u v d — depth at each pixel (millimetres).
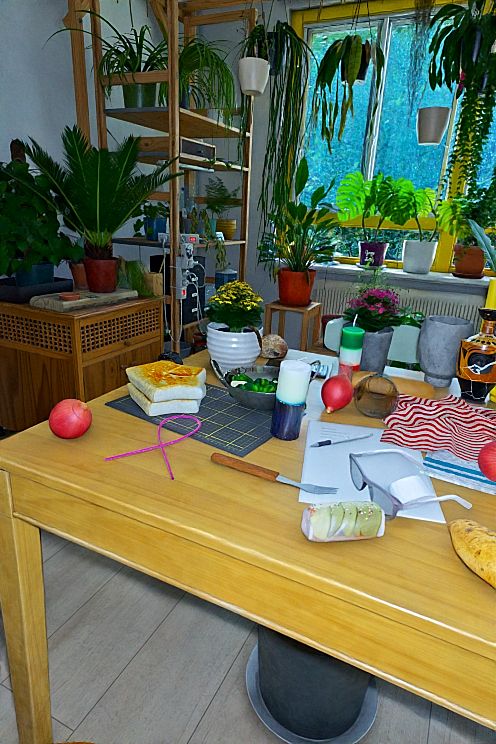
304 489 729
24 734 1013
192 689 1207
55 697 1175
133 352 2356
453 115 2931
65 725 1116
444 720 1169
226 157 3535
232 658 1293
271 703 1136
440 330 1150
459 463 832
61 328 2023
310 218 2581
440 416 995
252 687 1202
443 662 527
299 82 2288
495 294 1089
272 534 632
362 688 1090
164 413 964
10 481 800
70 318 1956
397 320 1252
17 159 2108
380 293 1226
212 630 1373
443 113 2195
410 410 994
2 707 1150
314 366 1290
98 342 2132
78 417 821
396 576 570
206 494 712
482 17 1800
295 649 1013
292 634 610
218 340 1185
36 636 934
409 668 548
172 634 1355
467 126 2126
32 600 902
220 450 843
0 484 805
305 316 2733
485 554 557
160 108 2335
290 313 3651
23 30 2220
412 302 3111
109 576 1551
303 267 2797
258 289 3714
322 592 574
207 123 2612
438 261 3137
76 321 1977
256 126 3376
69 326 1992
